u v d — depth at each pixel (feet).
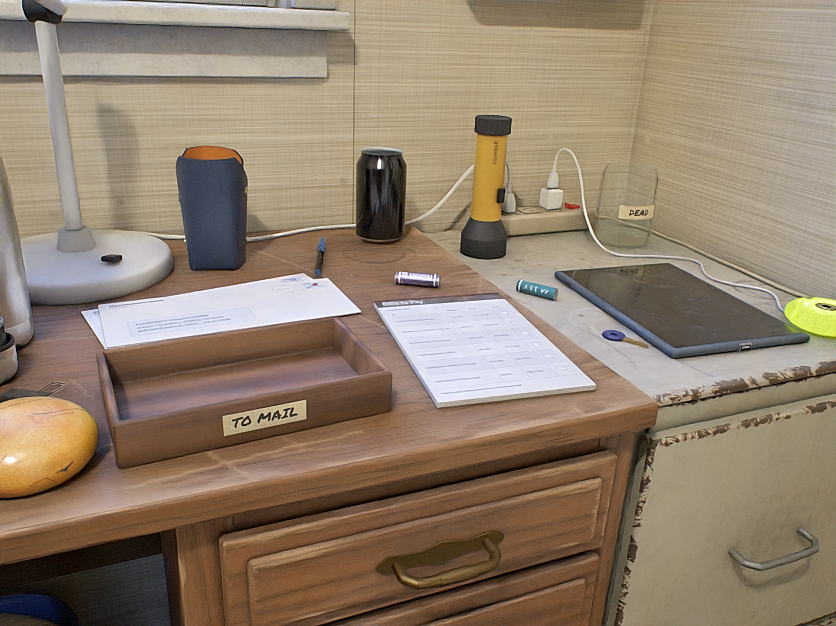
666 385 2.222
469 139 3.574
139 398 1.846
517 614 2.064
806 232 3.025
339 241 3.195
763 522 2.491
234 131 3.132
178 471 1.603
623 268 3.130
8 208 1.978
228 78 3.044
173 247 3.019
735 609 2.627
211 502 1.551
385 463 1.693
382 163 3.034
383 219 3.114
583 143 3.838
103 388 1.714
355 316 2.439
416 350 2.174
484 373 2.056
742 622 2.679
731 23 3.259
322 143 3.299
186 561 1.652
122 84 2.900
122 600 3.777
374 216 3.109
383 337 2.295
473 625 2.009
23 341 2.098
